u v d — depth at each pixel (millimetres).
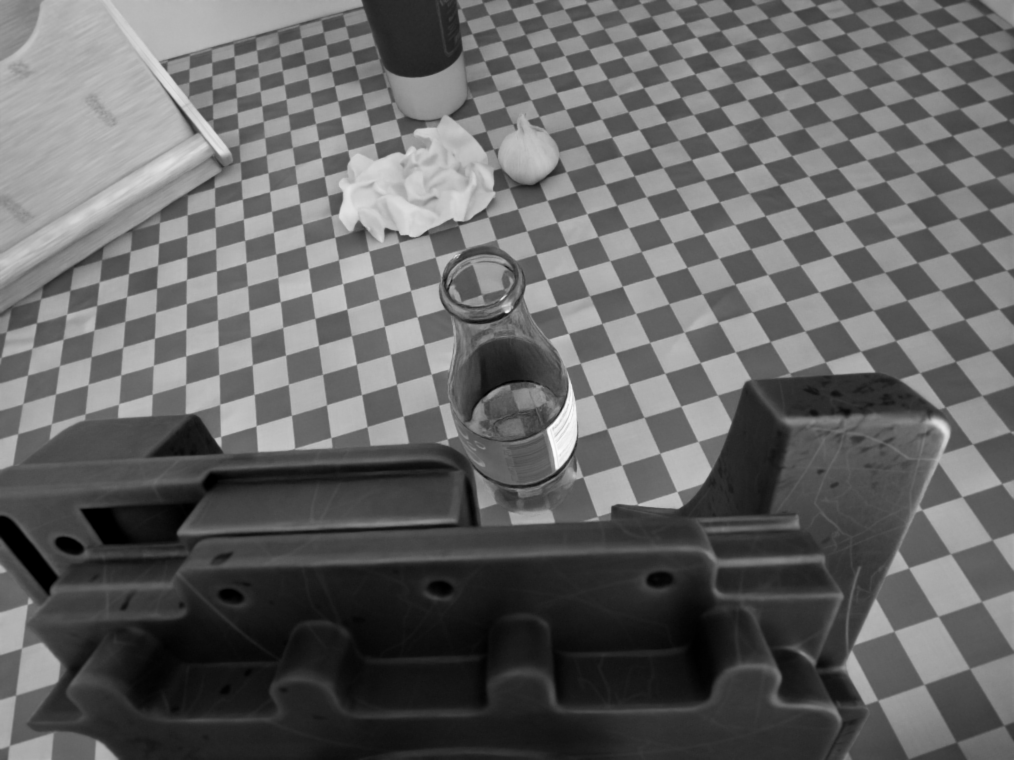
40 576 66
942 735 254
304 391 376
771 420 61
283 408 371
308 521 51
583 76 503
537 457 216
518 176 423
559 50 525
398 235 434
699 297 379
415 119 499
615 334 372
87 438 67
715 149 444
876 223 394
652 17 535
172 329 413
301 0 575
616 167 445
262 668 53
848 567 71
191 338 407
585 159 453
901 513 65
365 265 423
